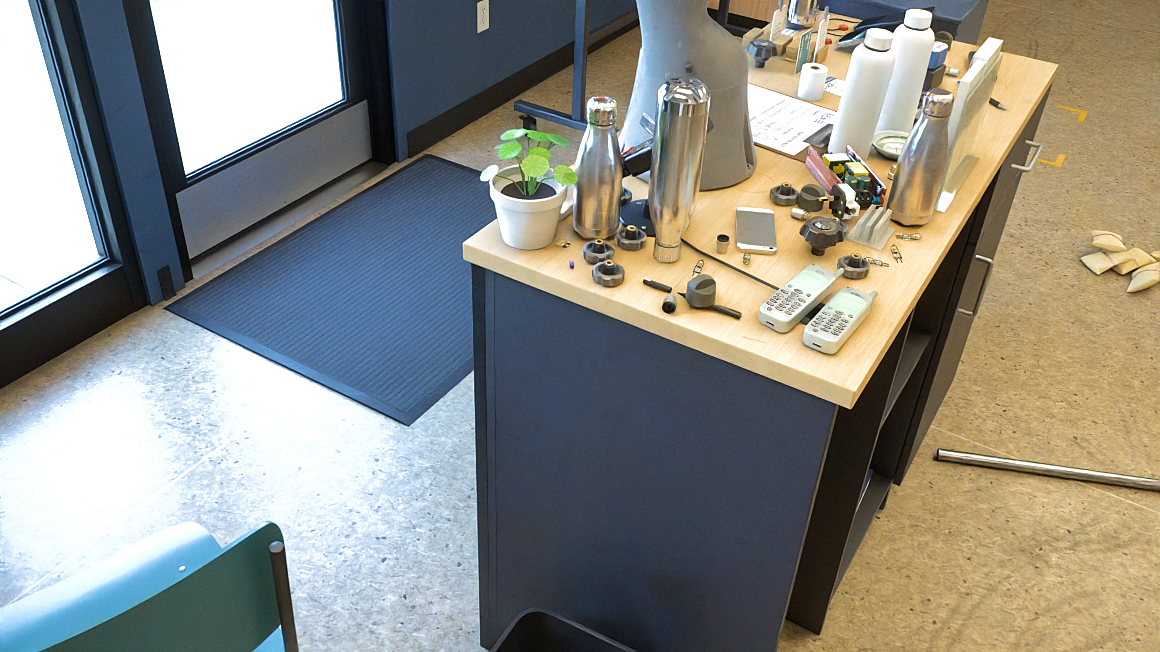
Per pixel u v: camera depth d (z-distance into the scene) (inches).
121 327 111.93
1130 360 114.85
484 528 72.08
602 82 172.23
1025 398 108.57
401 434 99.96
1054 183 149.19
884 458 91.24
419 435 99.95
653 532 62.55
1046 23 205.99
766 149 70.00
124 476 93.83
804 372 50.27
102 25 98.02
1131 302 124.46
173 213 114.12
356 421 101.21
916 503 95.31
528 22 162.30
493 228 60.05
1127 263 129.10
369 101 139.57
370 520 90.75
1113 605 86.55
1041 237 136.31
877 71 64.81
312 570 85.96
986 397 108.43
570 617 71.84
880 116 71.92
